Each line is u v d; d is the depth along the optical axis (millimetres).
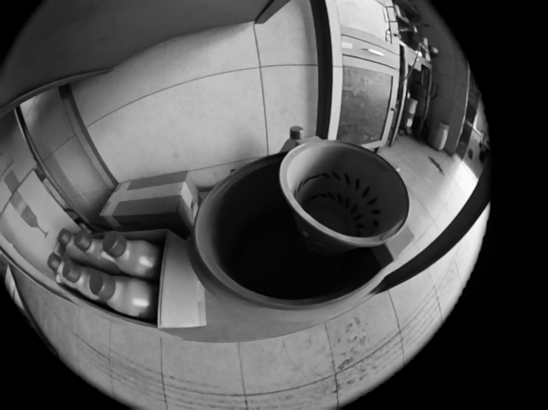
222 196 228
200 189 588
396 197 124
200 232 176
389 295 223
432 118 665
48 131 315
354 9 424
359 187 208
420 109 713
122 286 135
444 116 455
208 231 188
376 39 332
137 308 123
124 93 338
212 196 221
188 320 147
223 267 174
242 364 204
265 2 146
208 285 130
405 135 931
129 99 352
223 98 393
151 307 137
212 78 357
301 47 310
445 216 245
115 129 398
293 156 216
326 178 249
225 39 295
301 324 188
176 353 232
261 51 320
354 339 167
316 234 143
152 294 153
